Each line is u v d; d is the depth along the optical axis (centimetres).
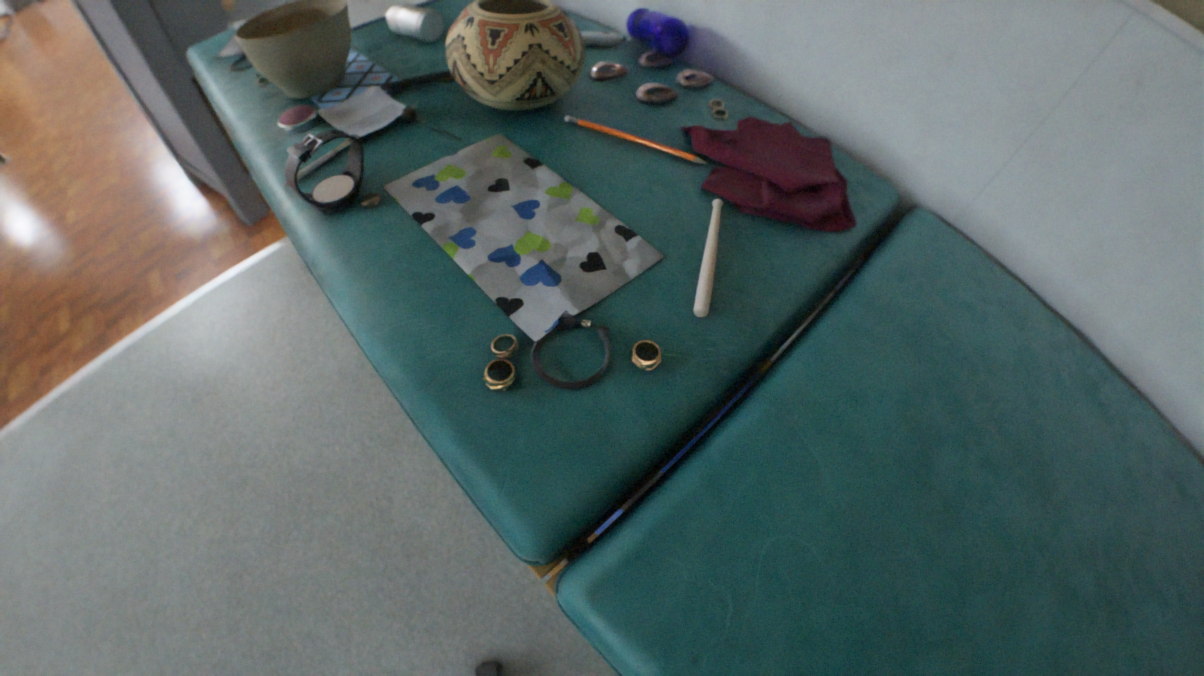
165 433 99.4
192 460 96.5
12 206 149.5
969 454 30.8
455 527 93.9
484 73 43.1
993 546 26.8
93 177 158.1
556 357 33.8
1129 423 33.1
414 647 80.8
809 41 49.9
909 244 43.7
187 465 95.8
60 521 84.2
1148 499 28.5
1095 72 27.5
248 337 115.8
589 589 25.9
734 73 61.7
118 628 74.4
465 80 45.2
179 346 113.1
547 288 36.9
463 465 29.8
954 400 33.4
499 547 92.3
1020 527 27.5
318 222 40.6
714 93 57.7
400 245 39.0
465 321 35.1
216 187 131.2
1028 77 32.8
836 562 26.6
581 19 70.9
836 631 24.3
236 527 89.6
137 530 86.2
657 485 32.6
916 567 26.3
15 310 117.4
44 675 65.6
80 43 275.4
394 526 93.1
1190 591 23.6
